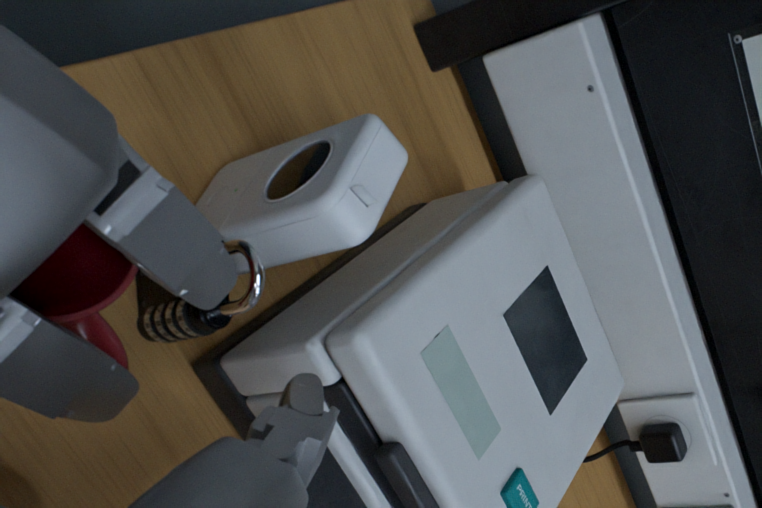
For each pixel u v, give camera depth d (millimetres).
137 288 407
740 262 658
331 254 531
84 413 273
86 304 307
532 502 472
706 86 588
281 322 428
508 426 467
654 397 731
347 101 560
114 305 397
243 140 477
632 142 630
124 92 414
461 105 683
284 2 732
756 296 670
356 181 377
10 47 189
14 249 205
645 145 680
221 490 237
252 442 277
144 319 399
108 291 308
